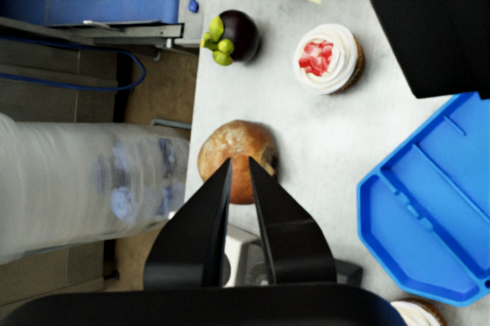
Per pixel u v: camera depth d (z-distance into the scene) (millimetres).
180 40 1018
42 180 1031
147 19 1135
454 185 352
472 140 348
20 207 971
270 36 470
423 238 375
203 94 537
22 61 1438
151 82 1764
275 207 154
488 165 342
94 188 1143
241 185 443
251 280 452
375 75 398
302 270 127
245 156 443
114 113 1934
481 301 351
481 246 347
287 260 128
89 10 1301
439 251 368
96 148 1536
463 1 55
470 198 350
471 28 57
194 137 551
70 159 1105
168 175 1666
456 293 357
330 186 433
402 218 386
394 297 397
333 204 431
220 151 445
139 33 1167
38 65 1484
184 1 1066
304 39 396
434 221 365
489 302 348
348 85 398
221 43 439
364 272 414
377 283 406
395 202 389
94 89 1401
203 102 538
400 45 70
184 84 1643
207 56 530
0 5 1684
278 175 472
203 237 141
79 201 1111
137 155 1276
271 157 457
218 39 447
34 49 1463
